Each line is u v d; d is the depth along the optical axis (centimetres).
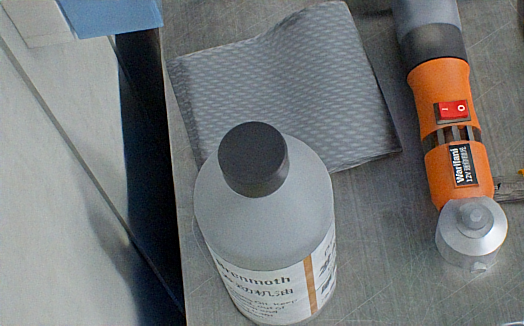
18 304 44.4
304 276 55.8
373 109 71.9
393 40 76.5
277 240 50.3
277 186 48.0
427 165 67.7
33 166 50.8
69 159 59.5
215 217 50.8
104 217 67.5
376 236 69.2
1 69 47.6
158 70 113.1
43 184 52.3
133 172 83.2
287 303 59.7
